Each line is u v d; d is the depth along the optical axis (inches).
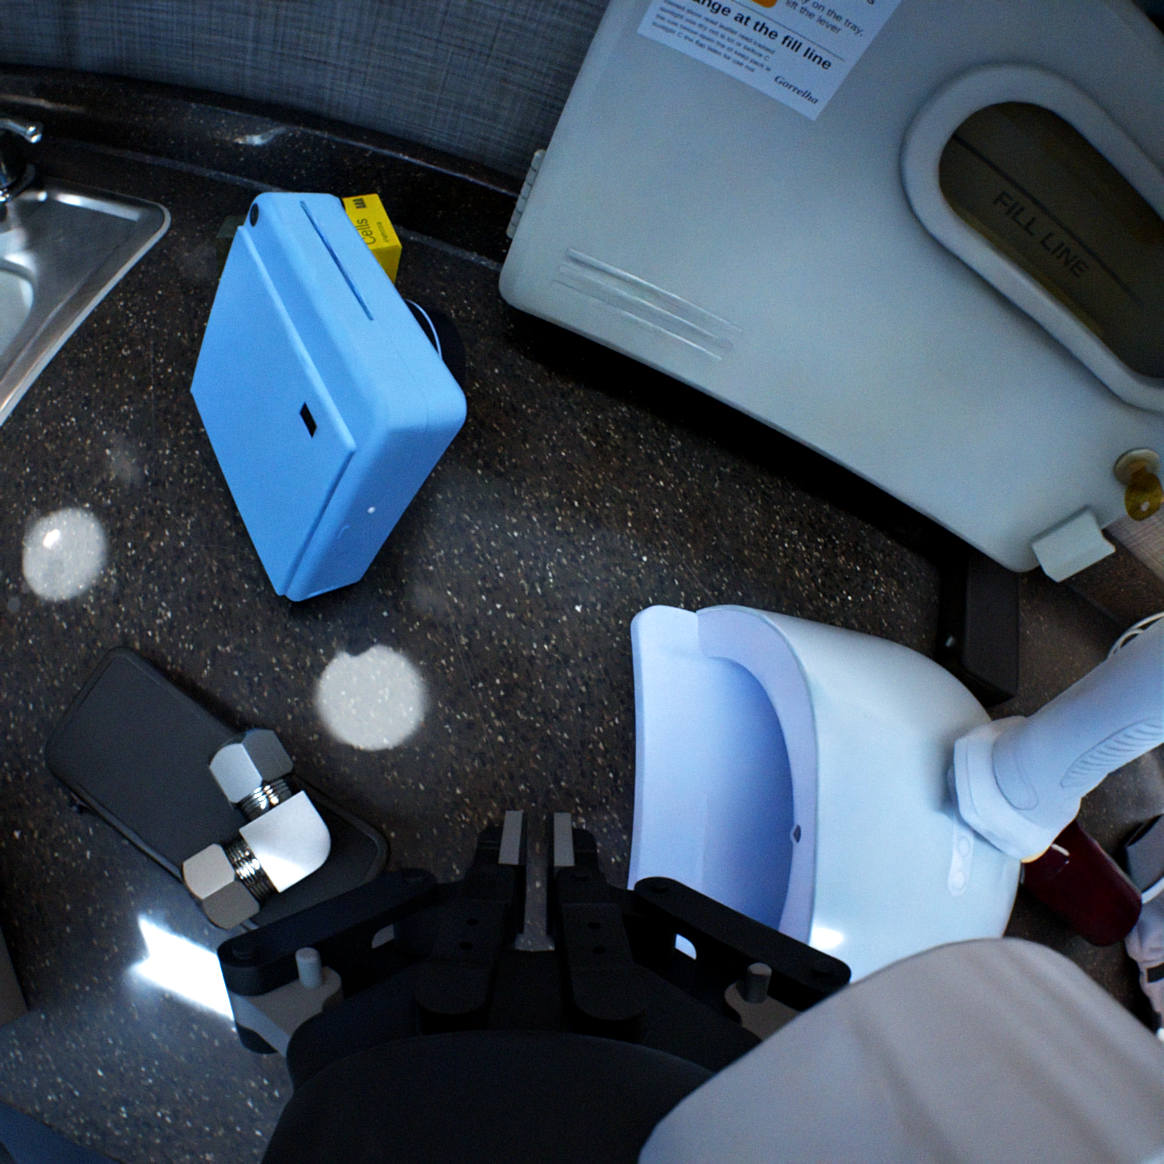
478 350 14.51
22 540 9.71
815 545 15.48
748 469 15.68
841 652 10.60
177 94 12.19
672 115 7.80
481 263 15.61
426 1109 2.19
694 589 13.90
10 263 11.33
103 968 7.72
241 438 10.06
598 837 11.35
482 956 4.49
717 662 13.01
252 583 11.06
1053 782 7.06
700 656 12.91
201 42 11.26
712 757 12.26
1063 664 17.52
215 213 13.82
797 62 6.55
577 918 5.11
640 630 12.80
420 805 10.63
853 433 12.09
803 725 9.68
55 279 11.61
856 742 9.34
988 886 9.03
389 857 9.35
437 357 8.61
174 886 8.74
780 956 4.78
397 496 9.44
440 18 10.62
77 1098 6.54
